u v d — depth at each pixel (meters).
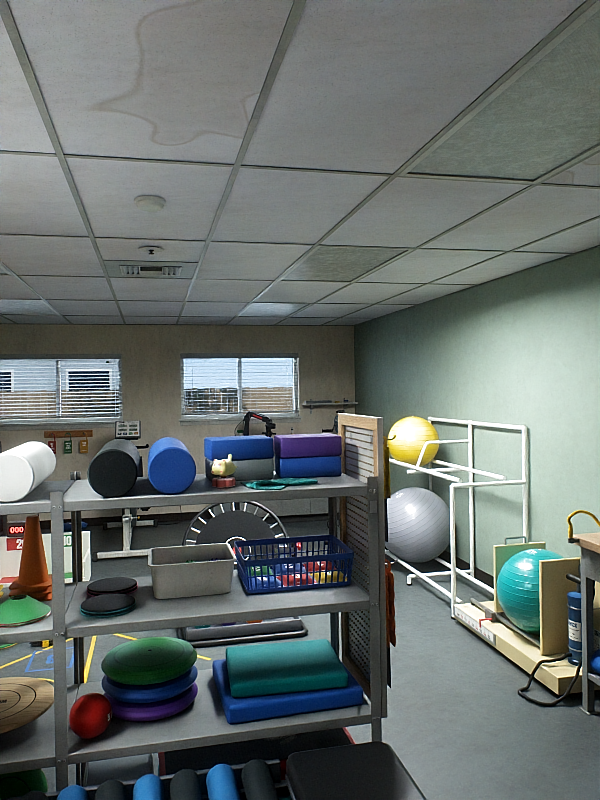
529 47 1.575
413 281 5.042
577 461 4.083
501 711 3.194
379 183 2.607
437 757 2.807
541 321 4.432
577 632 3.421
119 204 2.836
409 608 4.703
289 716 2.150
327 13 1.417
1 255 3.844
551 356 4.328
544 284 4.391
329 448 2.381
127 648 2.292
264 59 1.612
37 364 7.662
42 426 7.654
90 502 1.958
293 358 8.437
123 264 4.169
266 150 2.225
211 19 1.434
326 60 1.620
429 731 3.020
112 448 2.020
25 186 2.567
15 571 4.485
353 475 2.499
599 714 3.150
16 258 3.935
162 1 1.364
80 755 1.953
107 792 1.789
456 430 5.696
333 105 1.878
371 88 1.775
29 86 1.721
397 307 6.666
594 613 3.489
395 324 7.066
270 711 2.129
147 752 1.996
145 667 2.143
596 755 2.803
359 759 1.955
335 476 2.390
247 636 4.128
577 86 1.787
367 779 1.855
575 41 1.552
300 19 1.438
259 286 5.160
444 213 3.069
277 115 1.941
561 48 1.583
